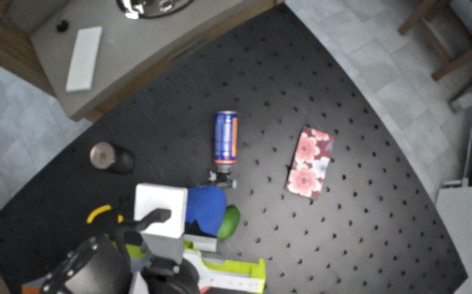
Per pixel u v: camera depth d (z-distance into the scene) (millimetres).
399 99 1537
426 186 1517
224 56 629
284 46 630
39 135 1529
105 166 505
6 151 1526
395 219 614
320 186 601
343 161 619
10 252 611
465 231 1164
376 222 614
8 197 1514
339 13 1558
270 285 609
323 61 629
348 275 610
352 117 623
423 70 1545
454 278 608
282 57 629
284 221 614
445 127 1531
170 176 618
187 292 221
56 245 612
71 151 621
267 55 629
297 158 604
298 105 624
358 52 1548
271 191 617
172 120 635
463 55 1199
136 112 624
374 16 1559
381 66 1545
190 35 757
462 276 608
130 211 615
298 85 638
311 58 629
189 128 622
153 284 192
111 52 730
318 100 625
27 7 638
